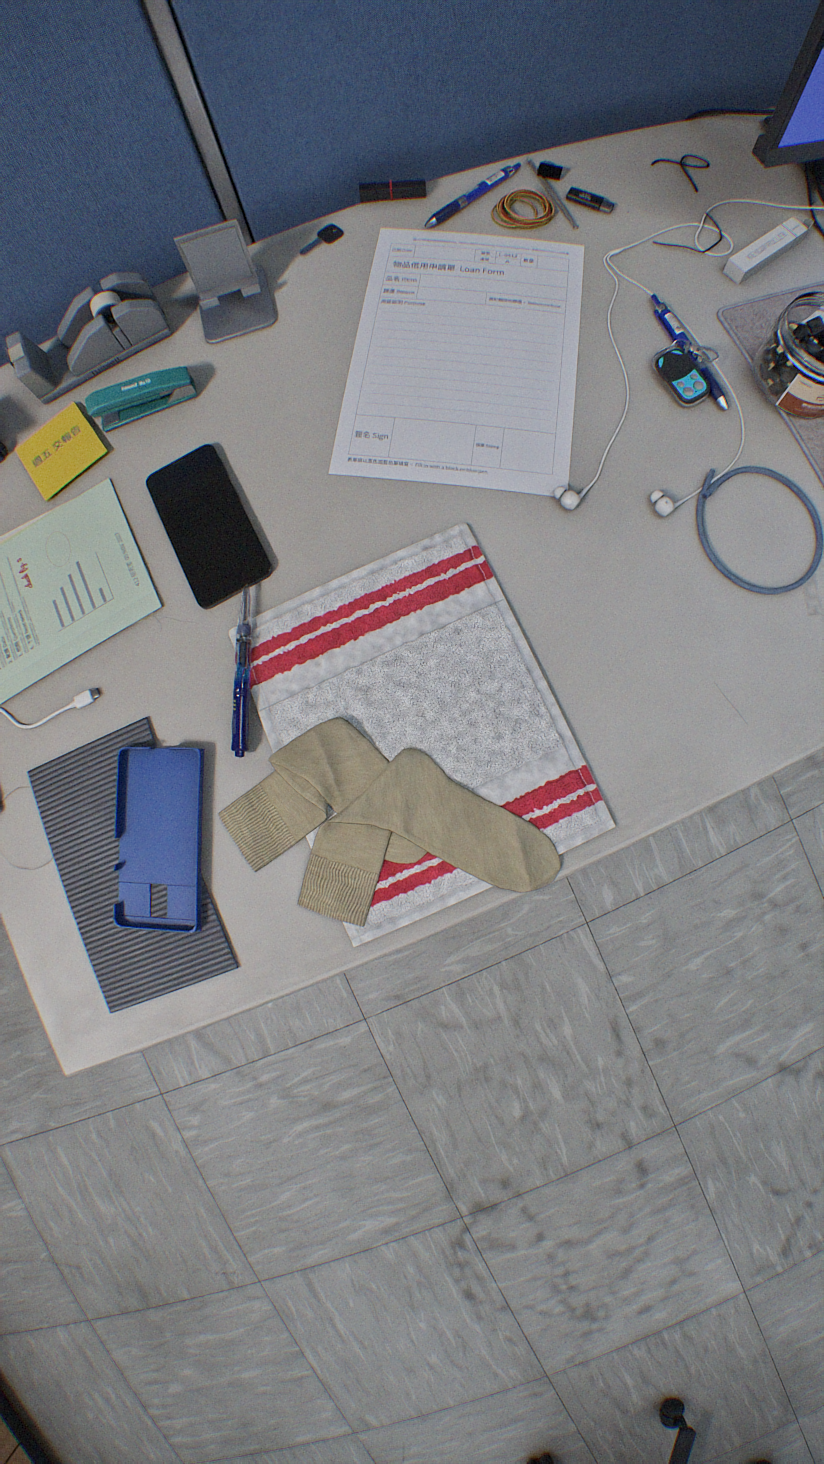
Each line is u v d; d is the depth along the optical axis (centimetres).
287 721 56.5
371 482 59.3
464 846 54.8
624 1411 112.7
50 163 46.3
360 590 57.7
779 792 128.3
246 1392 114.9
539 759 55.7
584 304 61.2
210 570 57.9
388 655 57.0
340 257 62.5
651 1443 111.3
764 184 63.2
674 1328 115.3
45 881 55.8
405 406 60.1
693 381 58.2
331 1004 125.5
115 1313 117.5
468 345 60.8
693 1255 117.4
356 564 58.4
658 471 58.9
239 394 60.8
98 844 55.7
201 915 54.8
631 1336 115.3
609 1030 123.8
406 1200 120.5
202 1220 120.4
